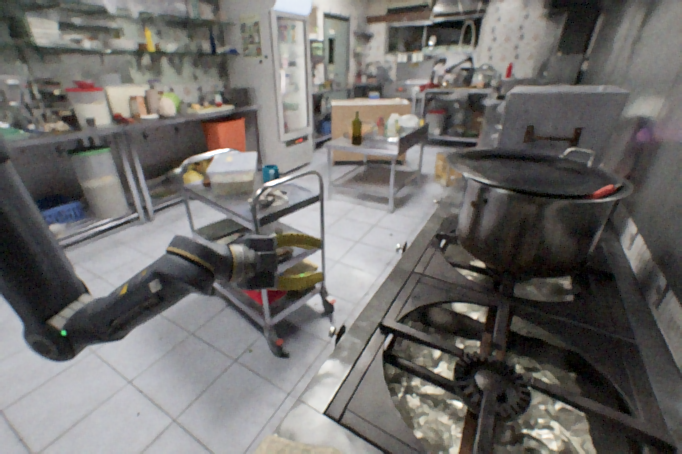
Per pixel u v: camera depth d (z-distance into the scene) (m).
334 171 4.230
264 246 0.544
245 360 1.544
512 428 0.812
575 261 1.009
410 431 0.658
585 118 1.352
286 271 1.715
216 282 1.804
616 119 1.306
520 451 0.766
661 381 0.762
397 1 6.263
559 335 0.882
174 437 1.233
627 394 0.732
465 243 1.175
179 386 1.425
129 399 1.377
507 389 0.792
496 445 0.779
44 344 0.569
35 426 1.296
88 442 1.231
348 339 0.879
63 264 0.576
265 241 0.546
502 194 0.992
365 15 6.768
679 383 0.759
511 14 5.045
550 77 4.361
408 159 4.687
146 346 1.633
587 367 0.976
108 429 1.270
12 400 1.400
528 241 0.992
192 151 3.913
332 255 2.381
